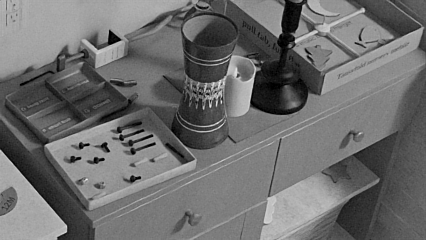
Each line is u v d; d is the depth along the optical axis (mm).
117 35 2317
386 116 2471
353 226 2873
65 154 2086
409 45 2438
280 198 2624
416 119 2653
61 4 2232
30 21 2203
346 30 2487
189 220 2143
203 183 2138
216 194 2194
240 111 2216
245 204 2293
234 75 2190
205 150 2144
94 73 2255
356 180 2700
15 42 2210
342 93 2322
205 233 2253
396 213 2840
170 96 2251
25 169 2147
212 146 2147
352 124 2388
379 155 2688
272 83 2248
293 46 2192
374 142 2508
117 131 2151
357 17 2530
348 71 2324
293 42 2186
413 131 2677
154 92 2254
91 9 2299
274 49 2364
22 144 2099
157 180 2053
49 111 2162
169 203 2102
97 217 1981
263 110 2242
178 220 2160
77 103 2198
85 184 2034
